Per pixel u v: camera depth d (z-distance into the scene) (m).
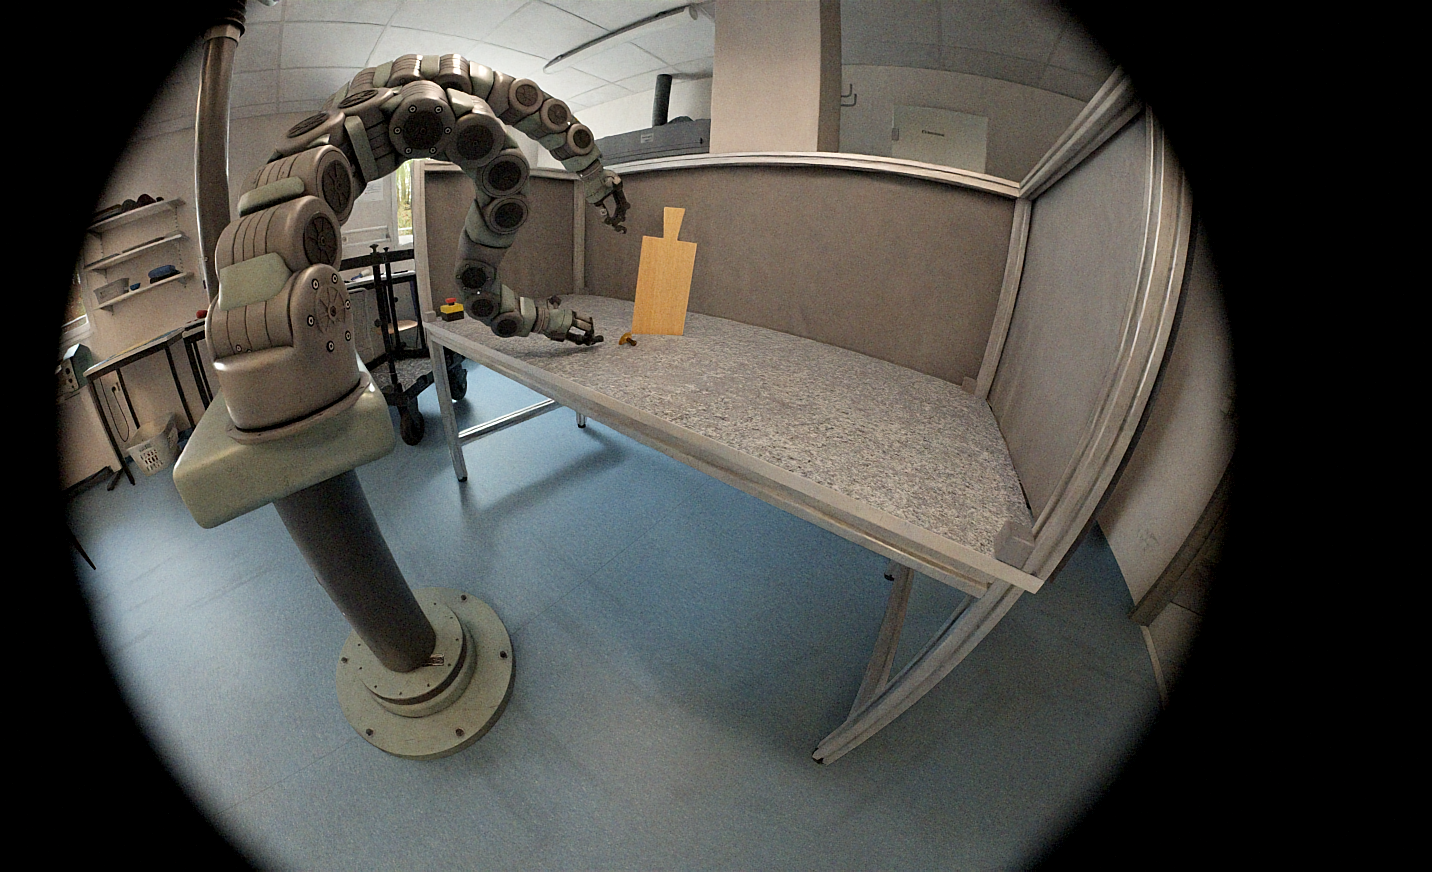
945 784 0.477
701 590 1.138
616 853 0.452
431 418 2.105
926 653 0.416
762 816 0.519
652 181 1.318
